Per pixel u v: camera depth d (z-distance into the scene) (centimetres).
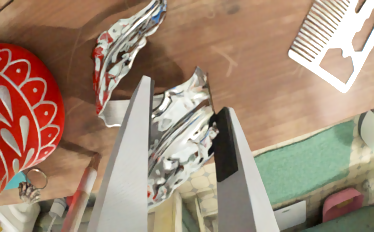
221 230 8.8
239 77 13.1
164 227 116.9
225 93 13.6
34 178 18.0
